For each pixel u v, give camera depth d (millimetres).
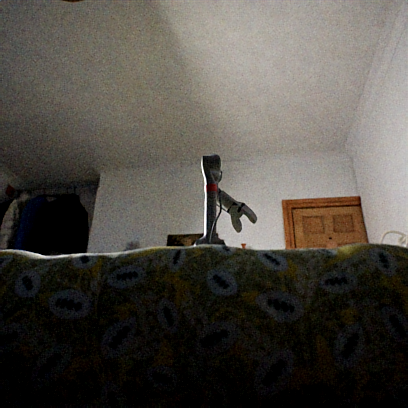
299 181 3691
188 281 716
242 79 2856
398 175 2524
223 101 3085
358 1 2254
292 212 3553
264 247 3424
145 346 663
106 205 3919
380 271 671
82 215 4125
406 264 686
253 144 3633
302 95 3000
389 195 2716
